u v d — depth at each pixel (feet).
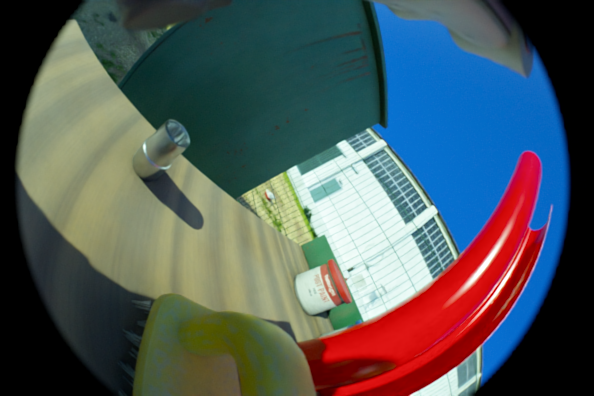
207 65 0.980
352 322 0.909
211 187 0.595
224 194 0.671
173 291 0.223
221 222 0.548
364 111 1.828
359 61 1.303
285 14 0.827
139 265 0.182
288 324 0.517
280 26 0.909
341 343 0.246
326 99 1.582
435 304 0.194
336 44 1.128
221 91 1.201
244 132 1.591
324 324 0.842
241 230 0.655
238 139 1.626
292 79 1.326
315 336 0.625
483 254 0.177
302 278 0.845
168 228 0.307
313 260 1.365
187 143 0.320
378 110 1.869
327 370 0.186
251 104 1.396
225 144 1.613
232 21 0.764
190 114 1.234
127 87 0.729
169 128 0.292
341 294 0.689
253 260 0.609
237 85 1.214
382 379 0.215
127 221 0.200
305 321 0.657
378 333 0.223
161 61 0.761
